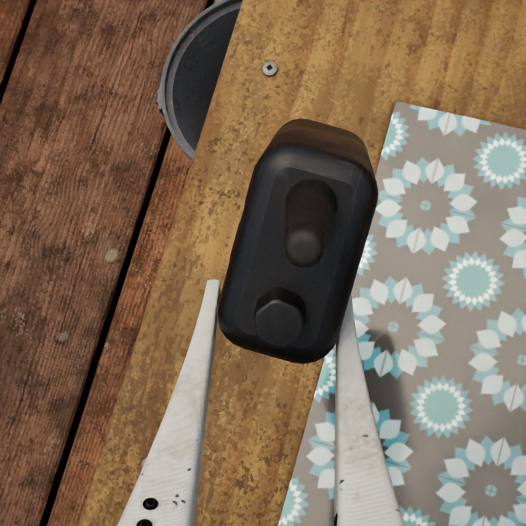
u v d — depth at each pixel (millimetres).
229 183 609
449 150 596
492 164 591
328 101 613
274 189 311
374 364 574
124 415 586
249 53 626
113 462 581
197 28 1327
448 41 613
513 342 567
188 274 600
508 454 554
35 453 1411
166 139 1508
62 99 1523
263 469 570
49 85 1531
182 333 593
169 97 1311
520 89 601
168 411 300
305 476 564
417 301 578
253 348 321
